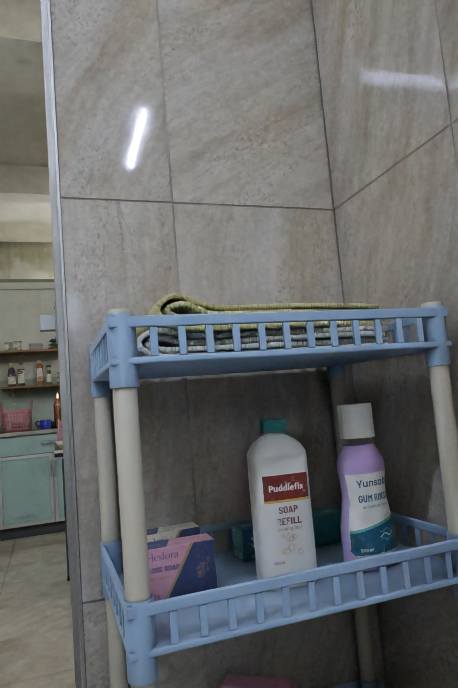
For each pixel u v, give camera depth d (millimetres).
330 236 960
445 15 686
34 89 3893
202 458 833
